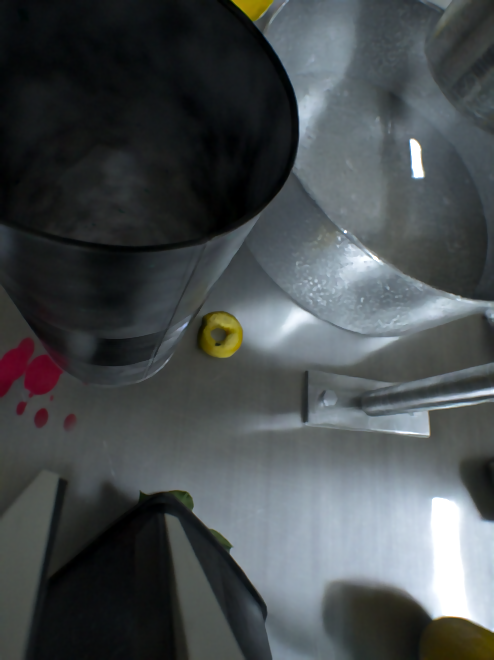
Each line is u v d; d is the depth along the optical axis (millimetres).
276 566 259
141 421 260
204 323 286
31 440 236
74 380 254
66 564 159
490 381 203
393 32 363
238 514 262
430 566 294
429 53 237
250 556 256
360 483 296
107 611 129
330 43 362
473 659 223
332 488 288
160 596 59
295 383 305
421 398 249
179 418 269
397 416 318
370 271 245
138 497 246
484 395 209
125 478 247
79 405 251
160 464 256
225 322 289
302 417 298
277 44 314
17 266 98
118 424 255
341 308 299
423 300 254
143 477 250
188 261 96
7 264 101
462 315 286
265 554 259
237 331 290
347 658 256
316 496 282
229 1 114
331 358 322
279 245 287
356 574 274
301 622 253
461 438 339
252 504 266
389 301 267
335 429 303
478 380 209
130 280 98
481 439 346
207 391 281
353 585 271
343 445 302
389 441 316
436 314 276
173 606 59
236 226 91
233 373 291
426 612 282
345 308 297
